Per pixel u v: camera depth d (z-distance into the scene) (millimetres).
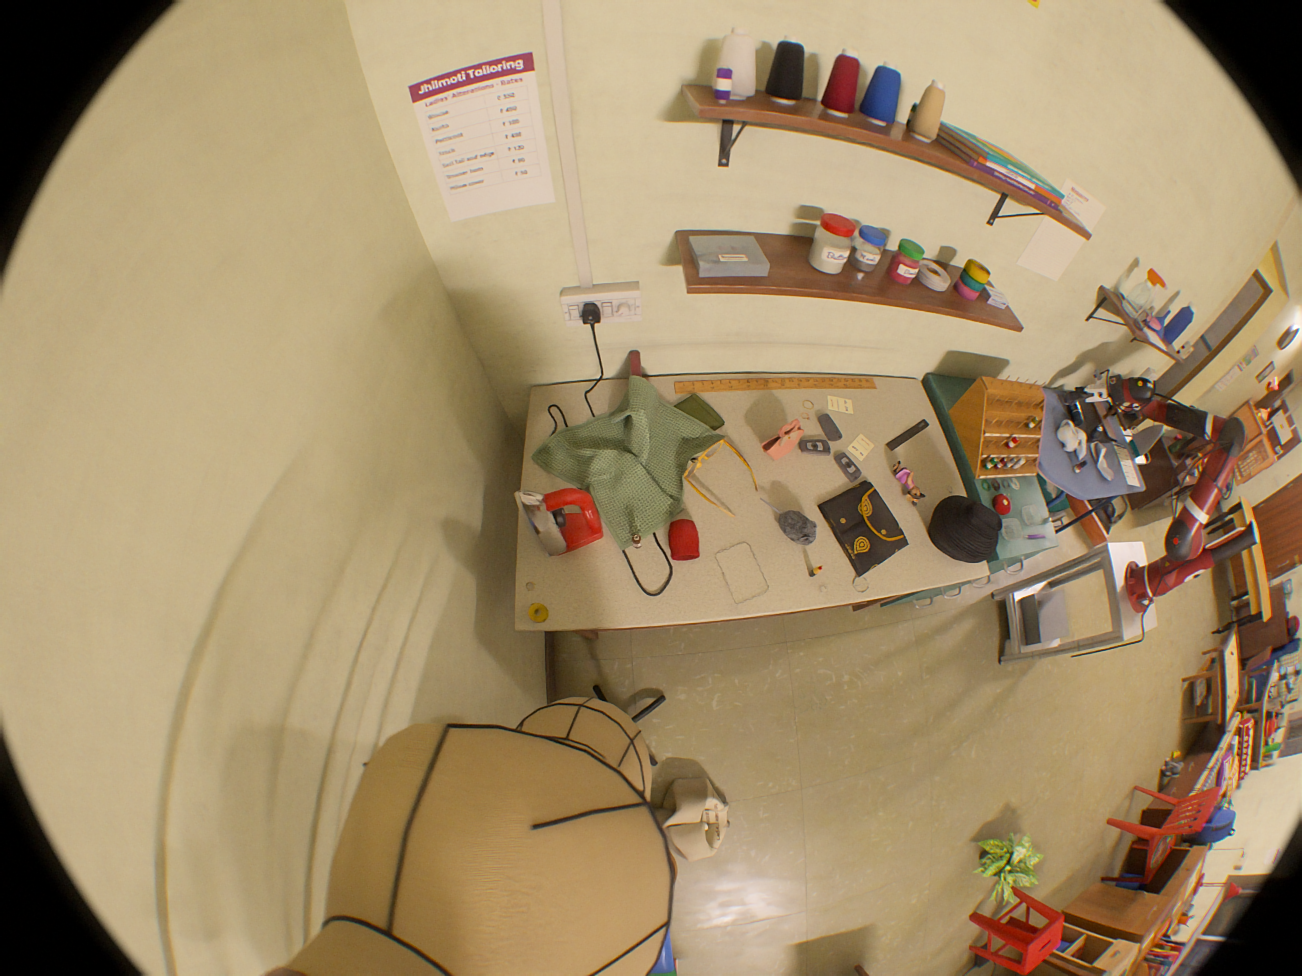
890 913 986
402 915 97
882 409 1057
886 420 1042
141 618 118
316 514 384
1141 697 1238
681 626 1416
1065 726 1267
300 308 324
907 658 1479
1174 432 1424
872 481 962
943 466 989
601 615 823
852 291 621
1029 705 1344
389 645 511
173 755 108
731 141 470
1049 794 1121
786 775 1303
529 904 132
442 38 253
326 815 270
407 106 343
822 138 487
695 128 484
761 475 960
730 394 1056
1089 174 353
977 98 326
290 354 321
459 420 838
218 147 105
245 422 262
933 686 1424
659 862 236
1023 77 237
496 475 1073
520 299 798
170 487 165
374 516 514
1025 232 574
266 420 294
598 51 340
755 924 1022
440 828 136
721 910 1059
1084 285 656
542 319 863
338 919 82
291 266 289
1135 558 873
